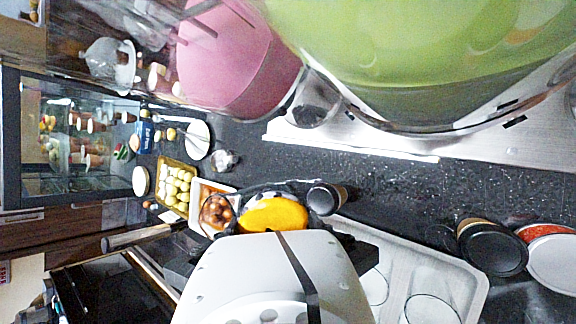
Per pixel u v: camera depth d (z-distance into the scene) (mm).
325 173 487
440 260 360
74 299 2479
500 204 322
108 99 2999
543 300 299
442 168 362
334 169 474
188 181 765
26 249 2622
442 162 362
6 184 777
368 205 433
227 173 683
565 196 286
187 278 133
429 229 374
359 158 442
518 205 311
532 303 305
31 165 1338
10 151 770
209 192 693
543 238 261
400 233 400
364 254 151
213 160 684
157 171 921
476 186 337
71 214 2942
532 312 305
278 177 564
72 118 1235
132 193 1131
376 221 425
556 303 292
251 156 620
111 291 2672
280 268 106
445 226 361
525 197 307
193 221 728
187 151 815
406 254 392
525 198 307
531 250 267
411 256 387
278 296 69
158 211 959
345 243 173
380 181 419
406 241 379
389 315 410
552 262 257
